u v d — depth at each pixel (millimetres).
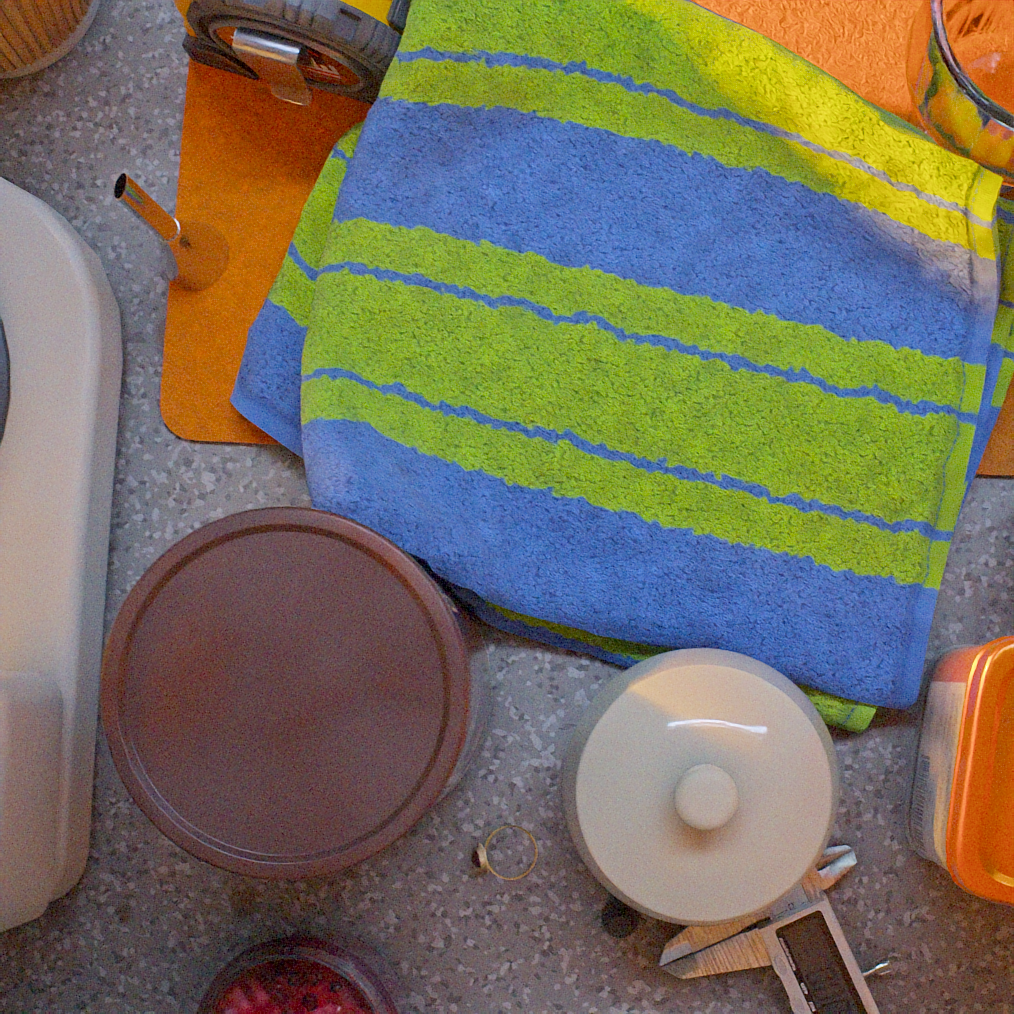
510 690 656
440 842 649
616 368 635
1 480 630
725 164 638
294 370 655
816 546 629
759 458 630
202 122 684
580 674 656
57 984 644
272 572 539
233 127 683
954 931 640
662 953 638
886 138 602
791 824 576
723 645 633
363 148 633
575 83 642
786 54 620
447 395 635
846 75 681
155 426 672
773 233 640
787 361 634
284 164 681
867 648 630
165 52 691
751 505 630
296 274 659
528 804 650
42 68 690
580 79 642
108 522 655
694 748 577
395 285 637
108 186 684
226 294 675
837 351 634
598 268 640
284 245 677
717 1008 638
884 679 632
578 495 634
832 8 684
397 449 623
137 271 680
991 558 658
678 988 640
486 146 640
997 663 538
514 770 652
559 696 655
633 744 580
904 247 628
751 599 630
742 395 633
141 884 649
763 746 578
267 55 611
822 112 609
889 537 631
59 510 628
